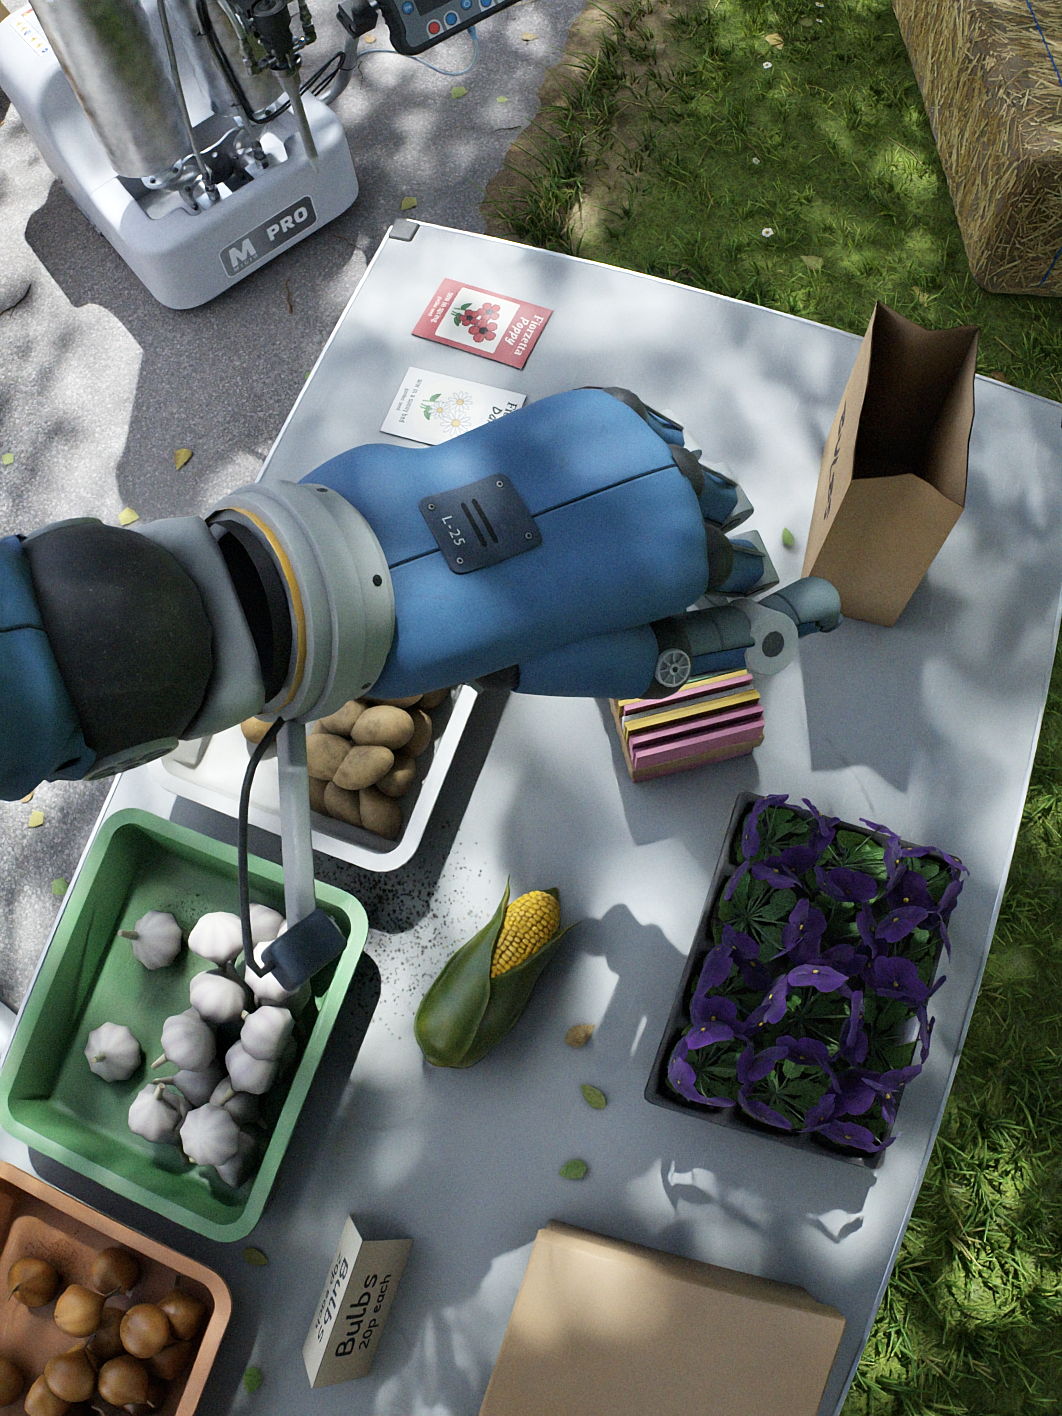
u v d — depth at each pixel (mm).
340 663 370
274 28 1349
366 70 2027
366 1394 684
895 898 690
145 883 808
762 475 889
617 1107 741
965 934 762
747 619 481
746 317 941
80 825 1559
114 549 323
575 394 449
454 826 813
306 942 370
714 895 729
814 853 679
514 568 413
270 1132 744
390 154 1940
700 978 678
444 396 927
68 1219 728
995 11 1551
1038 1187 1312
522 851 804
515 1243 715
